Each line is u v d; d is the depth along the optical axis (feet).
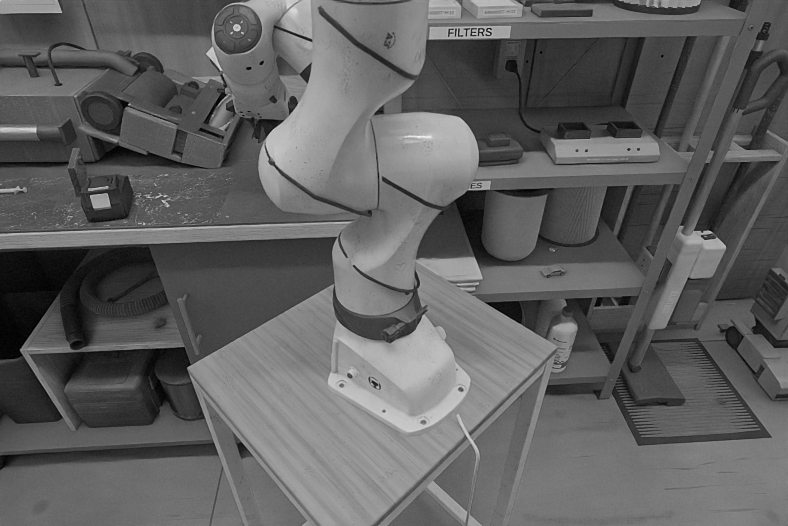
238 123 4.257
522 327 2.803
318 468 2.136
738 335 6.187
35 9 4.182
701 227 6.235
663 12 3.410
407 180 1.839
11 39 4.475
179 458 5.130
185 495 4.824
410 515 4.674
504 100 5.103
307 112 1.699
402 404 2.282
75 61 4.054
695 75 5.077
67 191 3.616
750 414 5.540
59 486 4.895
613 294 4.755
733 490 4.865
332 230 3.361
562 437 5.323
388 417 2.303
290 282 3.707
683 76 5.075
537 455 5.158
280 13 2.478
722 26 3.352
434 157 1.827
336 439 2.245
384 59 1.503
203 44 4.603
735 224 5.781
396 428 2.276
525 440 3.104
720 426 5.408
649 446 5.240
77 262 5.793
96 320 4.554
